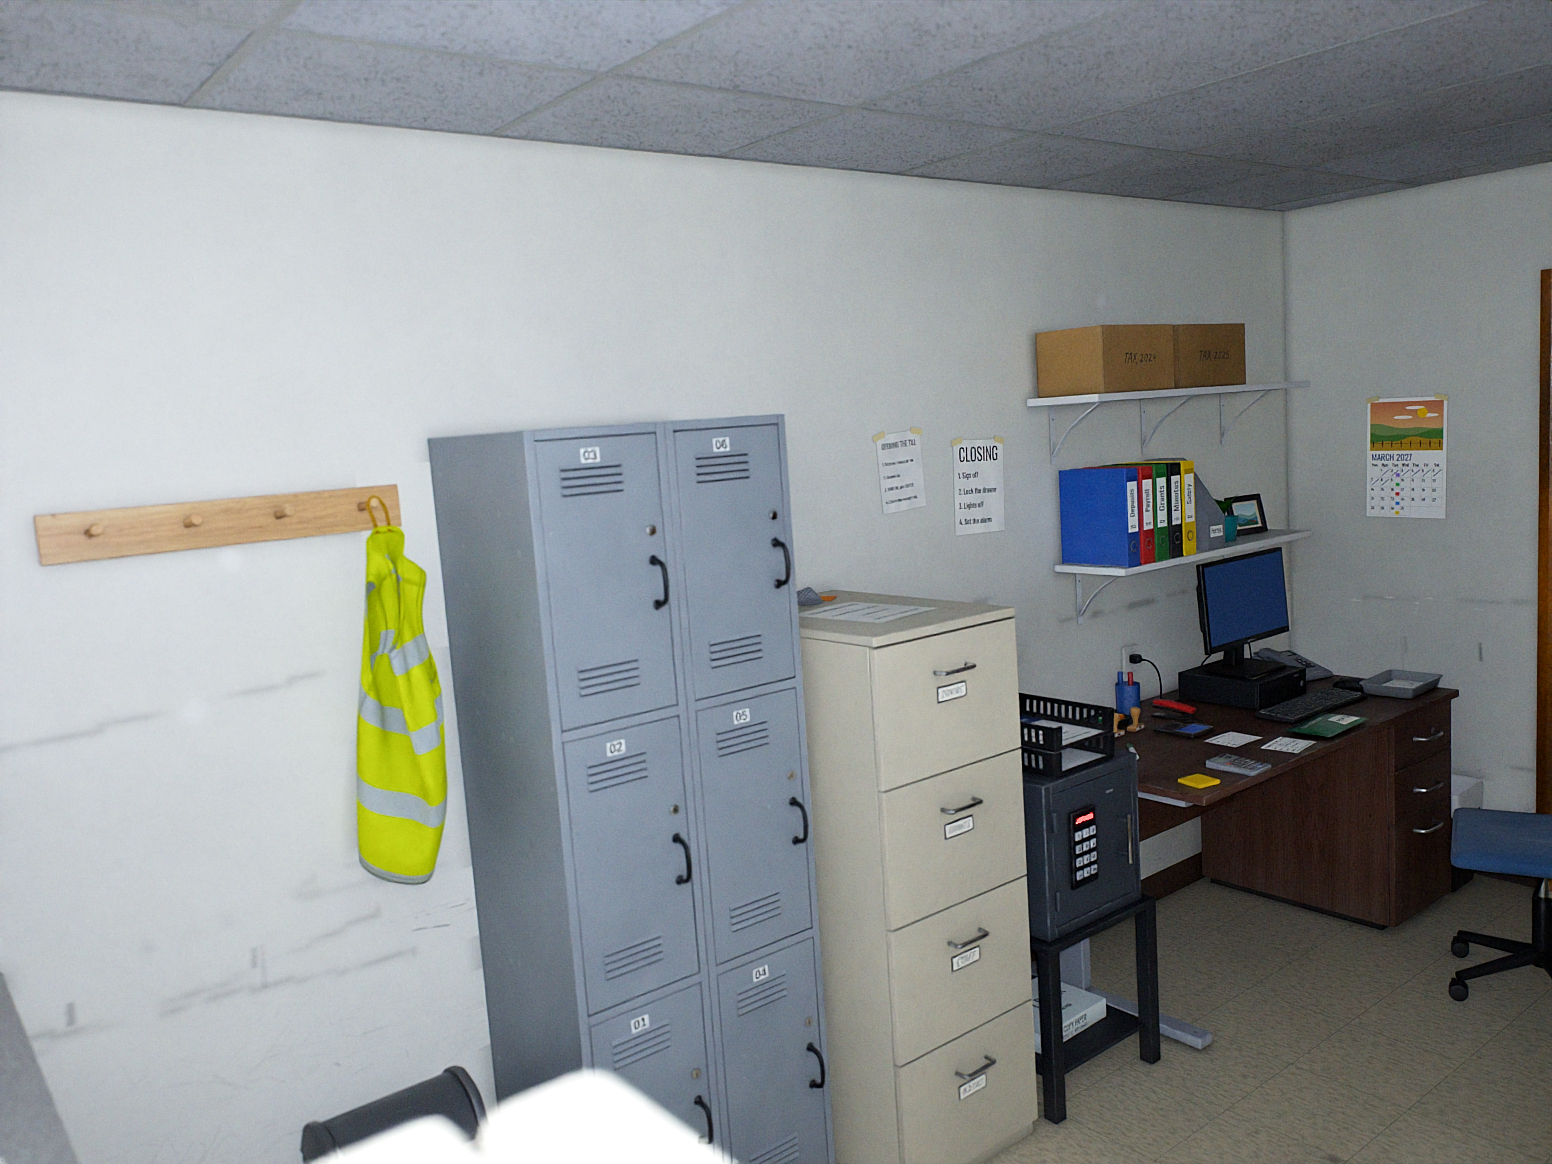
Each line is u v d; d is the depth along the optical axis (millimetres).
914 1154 2745
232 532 2364
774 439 2624
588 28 2010
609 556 2388
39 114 2146
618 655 2414
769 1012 2705
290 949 2496
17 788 2183
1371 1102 3060
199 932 2386
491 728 2549
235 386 2371
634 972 2479
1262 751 3559
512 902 2582
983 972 2855
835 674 2692
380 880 2606
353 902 2572
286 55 2041
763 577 2627
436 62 2134
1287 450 4763
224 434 2364
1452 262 4208
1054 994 3023
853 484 3376
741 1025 2658
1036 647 3896
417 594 2472
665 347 2973
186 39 1933
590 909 2406
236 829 2418
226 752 2398
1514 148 3673
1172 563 3864
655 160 2926
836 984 2838
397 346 2564
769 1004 2704
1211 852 4457
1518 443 4122
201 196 2315
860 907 2731
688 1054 2574
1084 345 3647
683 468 2484
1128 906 3221
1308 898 4180
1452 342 4242
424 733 2444
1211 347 3946
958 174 3479
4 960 2185
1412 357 4353
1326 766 4065
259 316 2391
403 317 2568
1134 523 3742
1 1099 1734
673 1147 408
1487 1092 3068
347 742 2545
